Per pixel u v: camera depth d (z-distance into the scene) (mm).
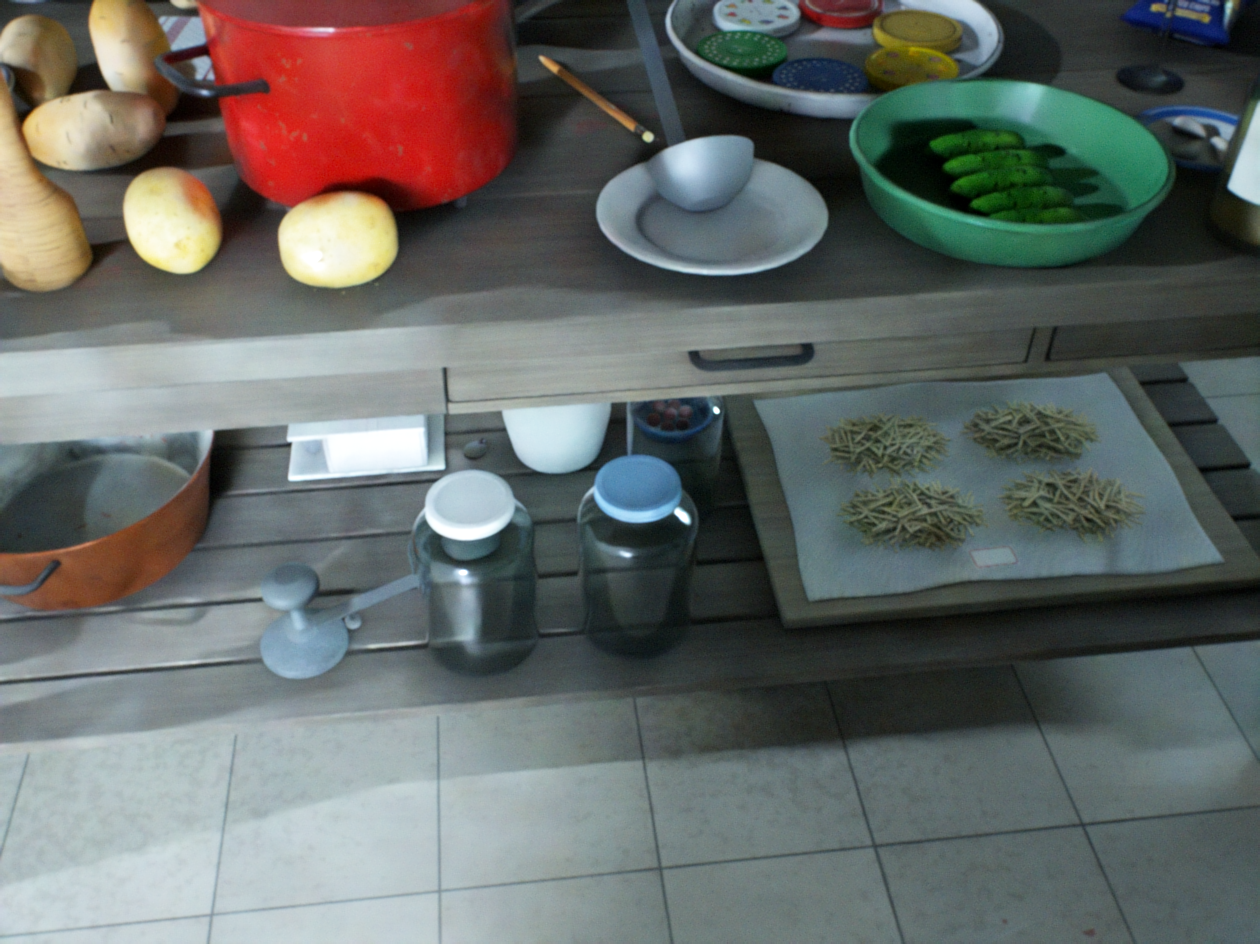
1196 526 1529
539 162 1015
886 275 893
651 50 1014
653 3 1259
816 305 869
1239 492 1609
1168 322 1030
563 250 917
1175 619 1448
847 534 1518
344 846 1452
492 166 940
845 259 909
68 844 1453
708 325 870
